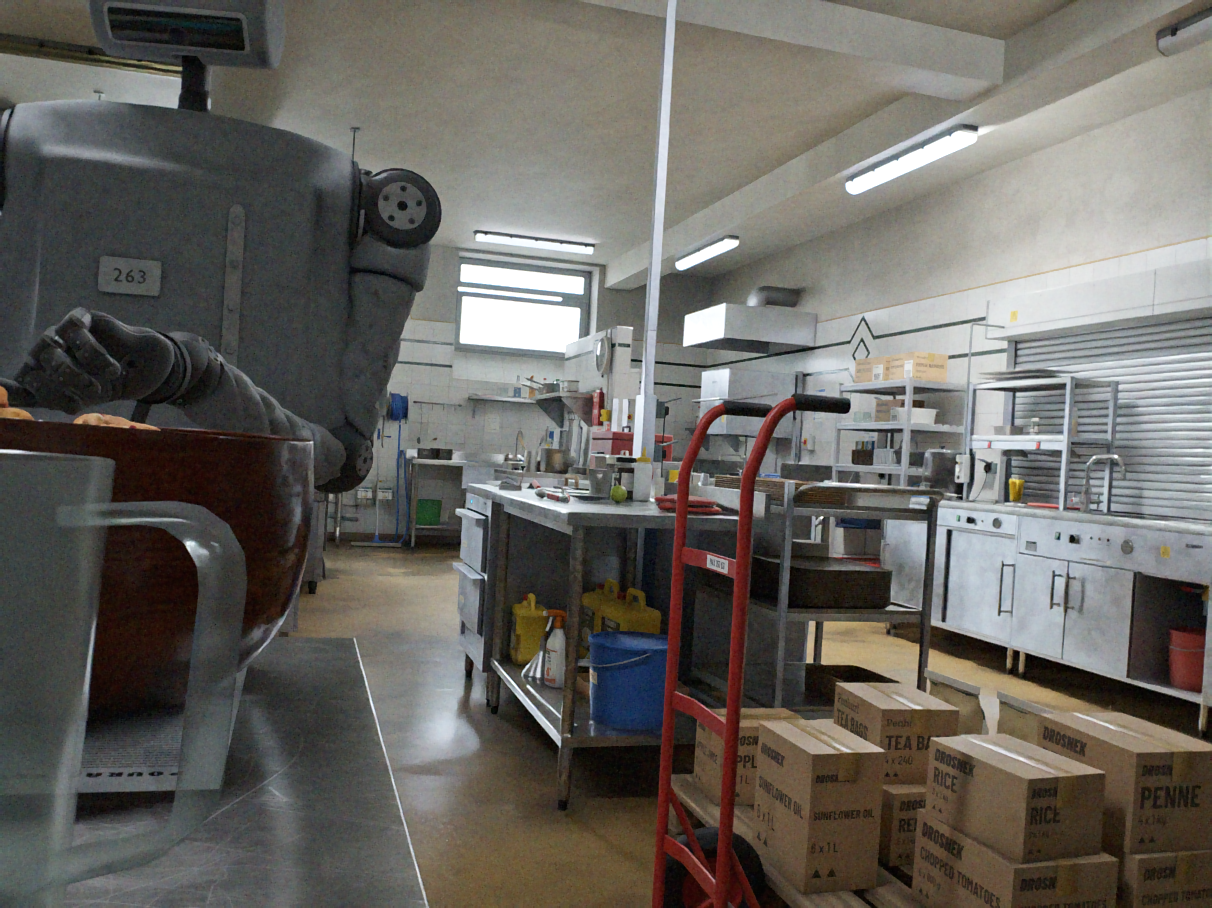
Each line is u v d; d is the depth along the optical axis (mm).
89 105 1156
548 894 2397
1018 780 1889
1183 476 5254
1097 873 1906
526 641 3918
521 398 10970
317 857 370
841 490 3187
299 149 1240
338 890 344
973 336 7061
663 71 4397
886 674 5274
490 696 4021
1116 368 5745
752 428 9282
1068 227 6229
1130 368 5640
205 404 1002
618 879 2507
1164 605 4671
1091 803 1928
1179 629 4628
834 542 7967
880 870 2291
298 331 1200
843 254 8871
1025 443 5836
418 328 10778
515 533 4092
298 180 1234
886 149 5885
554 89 5964
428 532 10865
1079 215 6144
